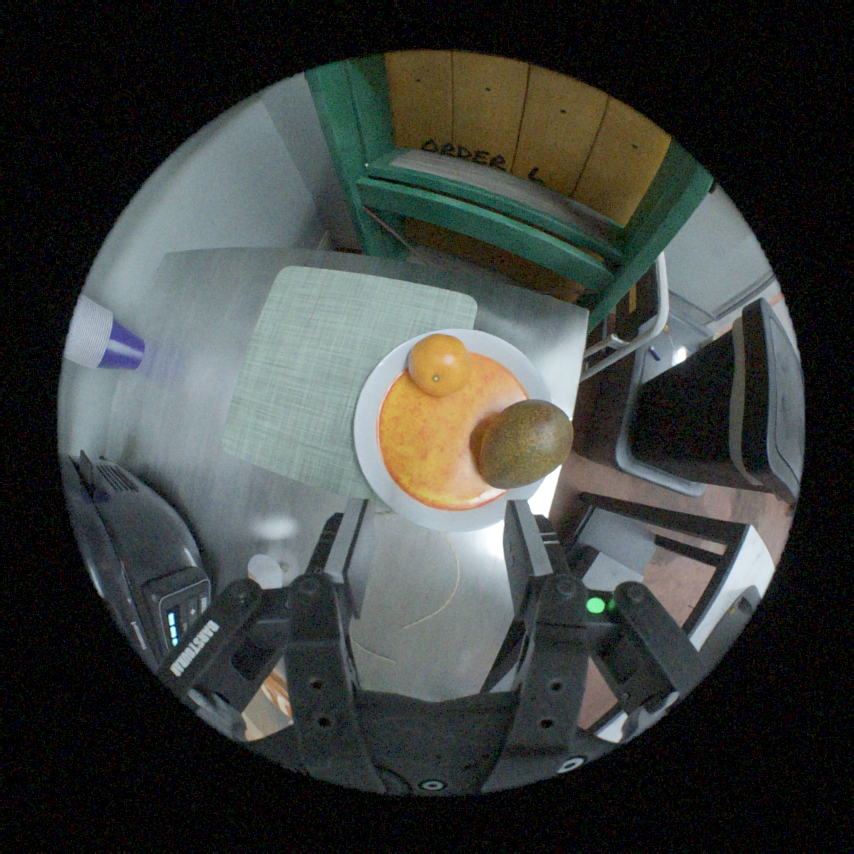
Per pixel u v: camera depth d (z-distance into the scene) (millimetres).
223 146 457
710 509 1158
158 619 210
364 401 333
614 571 930
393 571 371
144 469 398
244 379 400
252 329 409
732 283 679
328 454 385
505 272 675
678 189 167
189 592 275
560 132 273
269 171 715
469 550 370
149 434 403
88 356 263
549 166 348
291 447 388
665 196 204
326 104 211
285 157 742
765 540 1088
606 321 907
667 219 204
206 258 429
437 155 396
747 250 461
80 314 195
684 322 883
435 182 371
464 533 372
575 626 61
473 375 349
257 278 417
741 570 320
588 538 1043
